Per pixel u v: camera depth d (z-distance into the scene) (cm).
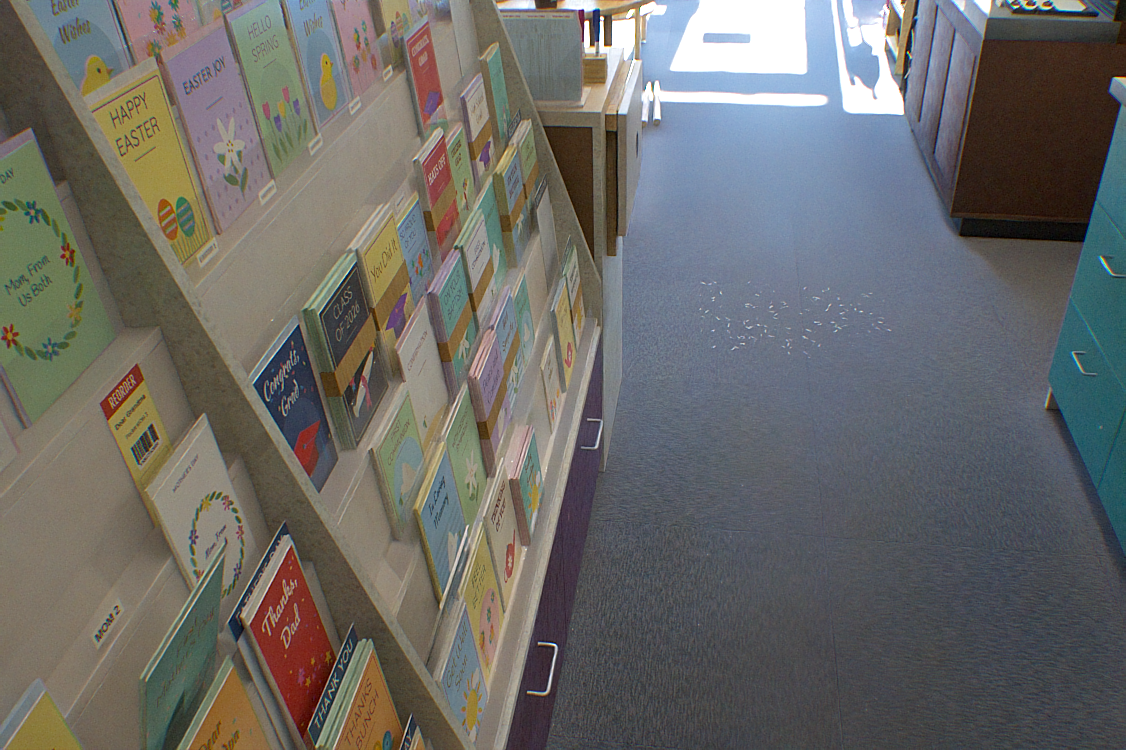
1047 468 242.8
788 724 183.2
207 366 86.6
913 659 194.8
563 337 191.5
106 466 77.3
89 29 84.2
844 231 359.0
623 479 245.0
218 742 79.6
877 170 407.0
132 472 80.4
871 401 269.3
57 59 73.8
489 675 136.6
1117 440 211.3
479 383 142.5
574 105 198.3
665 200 386.8
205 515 84.7
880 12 632.0
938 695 187.2
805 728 182.3
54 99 74.2
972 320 303.7
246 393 88.1
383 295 123.0
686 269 337.5
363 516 111.8
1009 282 323.5
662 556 221.9
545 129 200.4
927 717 183.2
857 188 391.7
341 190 123.7
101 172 77.2
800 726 182.7
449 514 129.2
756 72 526.2
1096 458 222.3
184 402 88.5
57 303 76.2
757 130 450.5
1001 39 311.9
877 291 320.8
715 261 341.9
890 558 218.7
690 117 467.9
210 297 93.0
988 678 190.0
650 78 522.0
